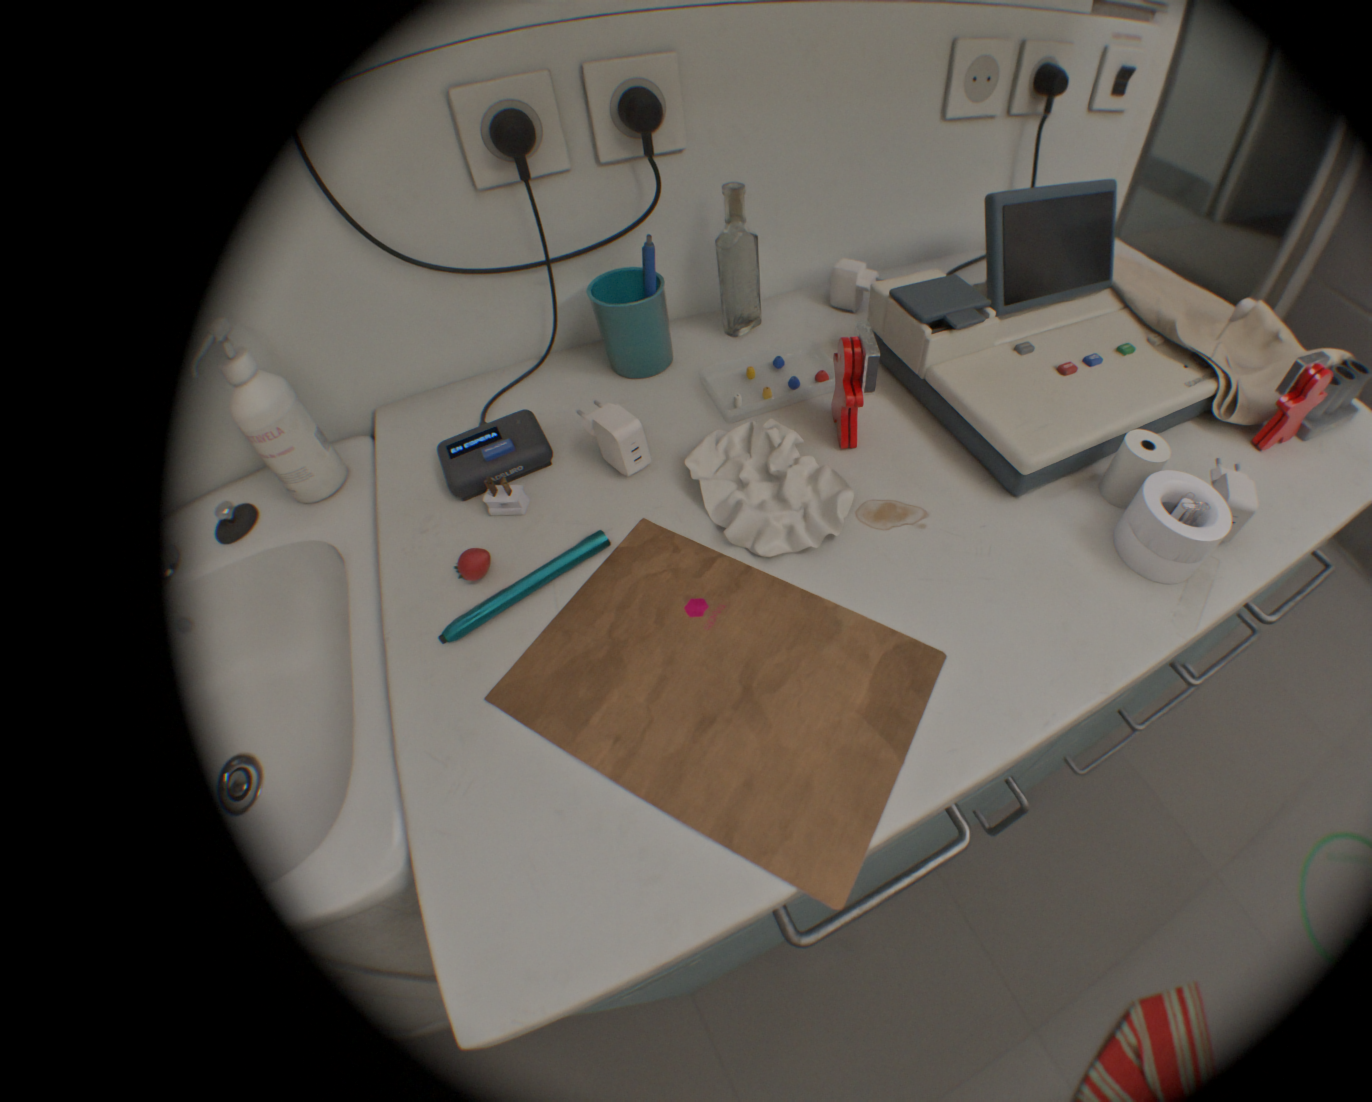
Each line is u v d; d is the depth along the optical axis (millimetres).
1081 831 1132
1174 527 408
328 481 483
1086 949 995
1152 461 449
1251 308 637
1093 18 602
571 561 424
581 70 433
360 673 390
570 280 560
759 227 619
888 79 562
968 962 982
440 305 511
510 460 470
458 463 463
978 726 369
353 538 464
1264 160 3016
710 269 627
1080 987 954
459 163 437
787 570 439
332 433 535
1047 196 539
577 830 319
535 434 488
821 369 599
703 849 317
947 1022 921
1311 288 1450
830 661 392
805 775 345
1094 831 1132
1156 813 1154
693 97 492
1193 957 977
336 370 497
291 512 479
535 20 389
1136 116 817
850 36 513
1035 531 474
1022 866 1089
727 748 353
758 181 581
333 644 535
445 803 322
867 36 519
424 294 496
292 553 470
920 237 733
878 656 396
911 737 361
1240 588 445
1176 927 1014
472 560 405
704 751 351
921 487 500
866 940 1003
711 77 486
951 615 420
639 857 313
